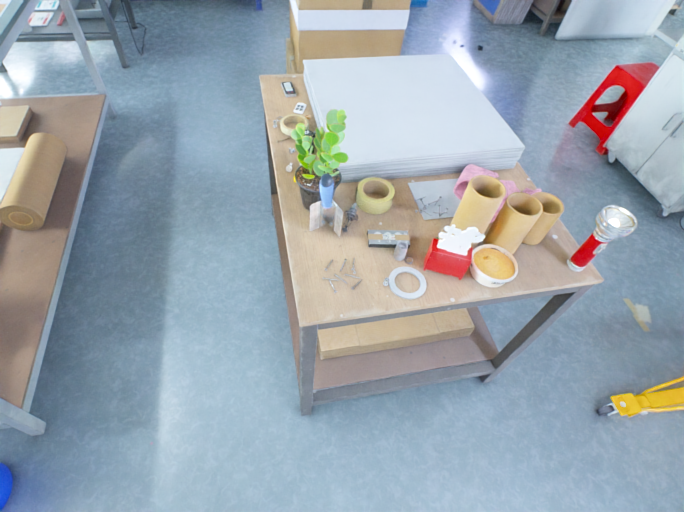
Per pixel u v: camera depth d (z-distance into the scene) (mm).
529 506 1363
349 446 1446
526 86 3138
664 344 1784
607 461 1467
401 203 1156
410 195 1179
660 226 2252
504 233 990
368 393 1432
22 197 1666
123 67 2937
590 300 1908
